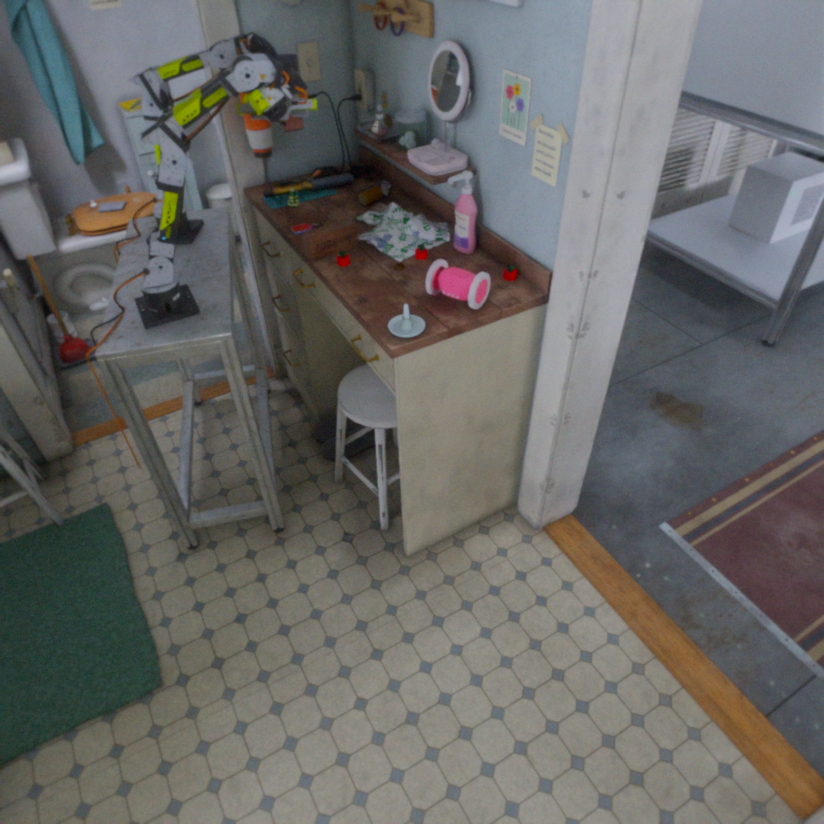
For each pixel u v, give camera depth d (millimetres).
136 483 2210
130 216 2895
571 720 1567
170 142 1292
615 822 1392
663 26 1059
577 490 1989
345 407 1819
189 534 1930
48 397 2223
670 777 1458
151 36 2970
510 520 2049
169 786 1470
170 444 2355
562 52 1207
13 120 2887
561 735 1540
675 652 1689
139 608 1819
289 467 2252
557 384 1606
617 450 2275
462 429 1692
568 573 1892
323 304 1774
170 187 1350
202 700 1627
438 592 1855
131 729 1572
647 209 1332
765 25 2212
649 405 2454
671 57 1110
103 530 2042
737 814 1393
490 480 1928
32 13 2589
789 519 2013
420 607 1820
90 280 3020
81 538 2021
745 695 1597
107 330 1507
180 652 1729
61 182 3152
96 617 1806
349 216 1873
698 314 2926
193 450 2328
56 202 3196
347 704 1613
